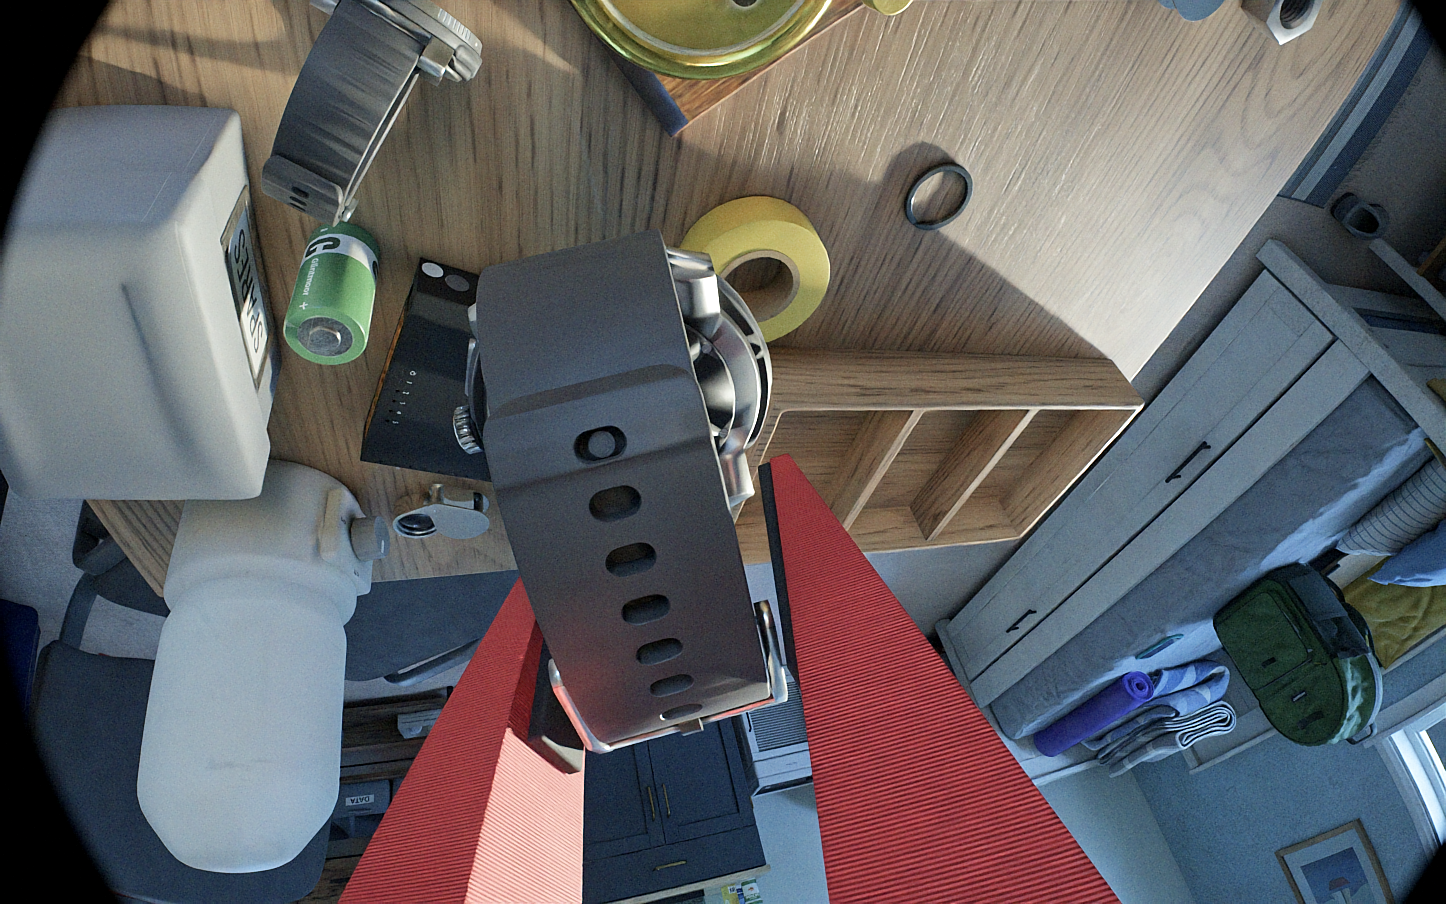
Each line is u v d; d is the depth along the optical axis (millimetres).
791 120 252
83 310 159
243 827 223
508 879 61
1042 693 2454
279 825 233
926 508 475
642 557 65
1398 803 2026
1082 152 297
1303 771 2408
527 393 64
